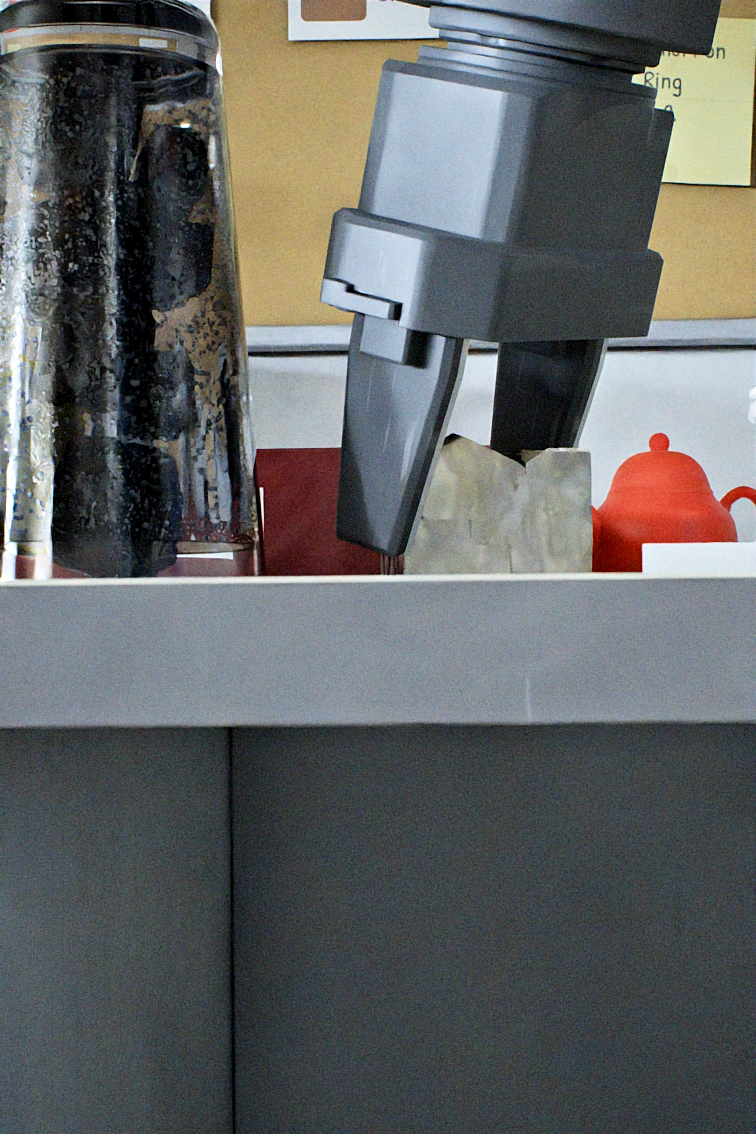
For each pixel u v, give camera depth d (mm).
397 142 491
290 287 1029
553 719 343
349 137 1031
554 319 502
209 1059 823
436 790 924
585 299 514
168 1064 689
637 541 863
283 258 1030
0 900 415
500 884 922
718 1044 916
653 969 918
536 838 922
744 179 1020
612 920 919
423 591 344
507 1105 918
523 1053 918
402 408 495
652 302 548
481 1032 919
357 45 1033
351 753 926
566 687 343
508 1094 918
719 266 1023
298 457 634
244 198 1032
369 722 344
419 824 924
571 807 922
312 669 344
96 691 345
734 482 1035
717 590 343
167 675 345
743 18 1028
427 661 344
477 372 1041
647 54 495
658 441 892
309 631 345
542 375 562
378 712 344
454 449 514
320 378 1043
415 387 493
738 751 921
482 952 921
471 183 480
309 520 635
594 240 514
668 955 918
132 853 607
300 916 924
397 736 925
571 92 481
